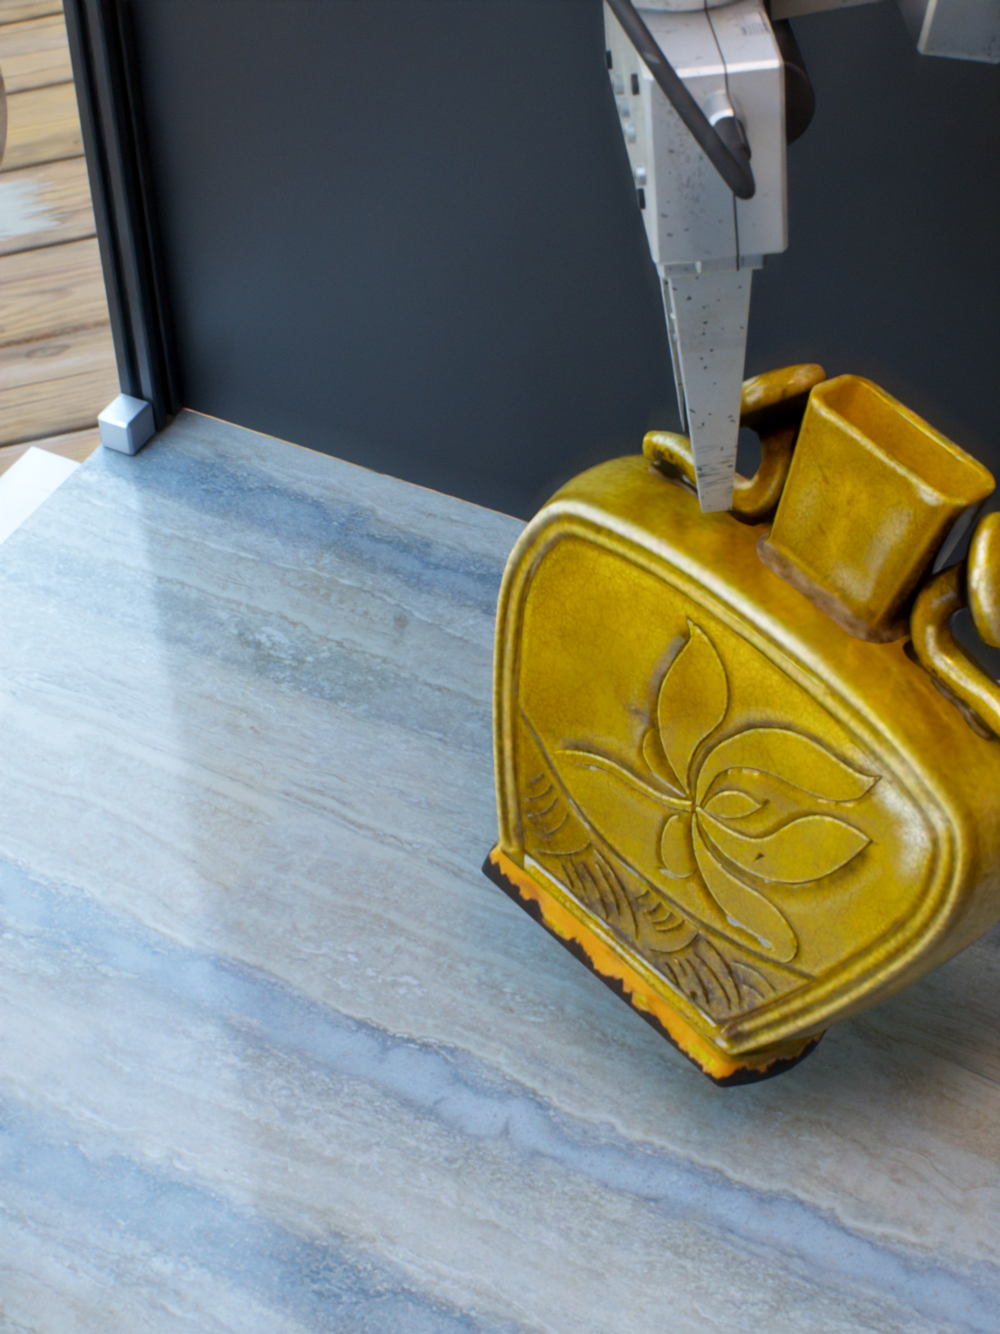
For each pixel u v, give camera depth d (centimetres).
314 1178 95.8
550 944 103.3
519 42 104.4
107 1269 93.3
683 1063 99.0
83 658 115.4
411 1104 98.1
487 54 105.5
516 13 103.5
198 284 121.6
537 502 119.6
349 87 110.0
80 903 105.5
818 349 106.5
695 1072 98.7
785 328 106.7
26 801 109.5
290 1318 91.7
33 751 111.5
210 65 113.0
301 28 109.3
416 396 119.2
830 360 106.6
